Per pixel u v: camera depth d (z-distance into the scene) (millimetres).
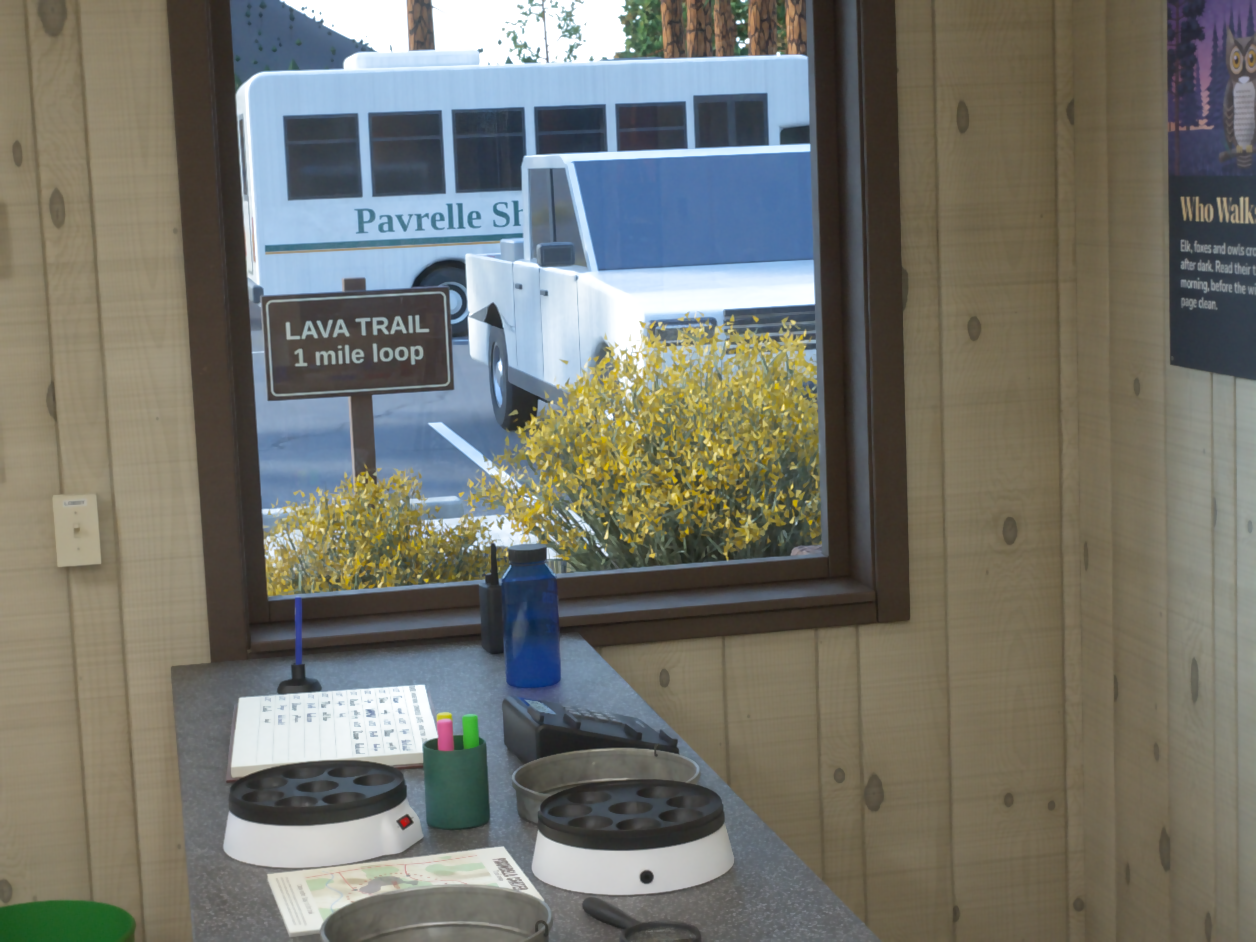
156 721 3873
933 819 4194
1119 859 4111
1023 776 4221
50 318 3757
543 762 2979
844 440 4196
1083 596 4189
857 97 3997
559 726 3050
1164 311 3783
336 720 3347
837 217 4140
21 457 3772
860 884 4180
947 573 4142
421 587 4077
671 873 2557
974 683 4178
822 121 4112
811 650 4103
